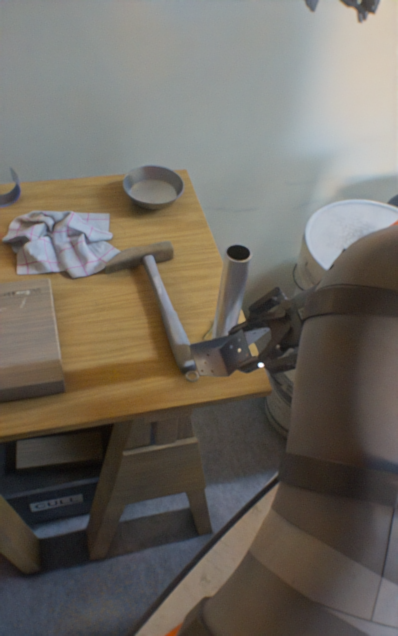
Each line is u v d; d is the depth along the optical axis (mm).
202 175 1632
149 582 1577
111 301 1146
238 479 1781
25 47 1268
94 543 1533
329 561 374
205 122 1510
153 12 1277
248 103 1499
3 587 1542
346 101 1564
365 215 1477
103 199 1335
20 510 1554
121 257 1182
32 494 1477
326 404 408
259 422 1910
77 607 1525
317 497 394
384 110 1615
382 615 362
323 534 382
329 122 1602
